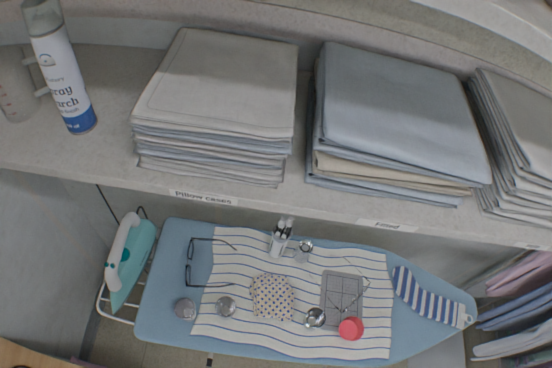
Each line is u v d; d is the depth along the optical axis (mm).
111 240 1525
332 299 912
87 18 556
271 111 425
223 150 416
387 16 521
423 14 505
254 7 525
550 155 433
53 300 1113
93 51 591
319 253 990
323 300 907
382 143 396
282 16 532
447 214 490
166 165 459
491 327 1031
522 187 417
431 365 1540
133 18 553
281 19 534
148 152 433
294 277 936
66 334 1223
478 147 441
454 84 519
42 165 431
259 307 860
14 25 547
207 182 457
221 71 458
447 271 1471
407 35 541
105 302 1600
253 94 439
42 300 1033
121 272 812
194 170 461
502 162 452
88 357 1429
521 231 497
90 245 1408
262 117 416
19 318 885
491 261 1344
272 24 544
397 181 452
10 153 433
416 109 474
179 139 414
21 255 896
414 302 928
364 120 431
